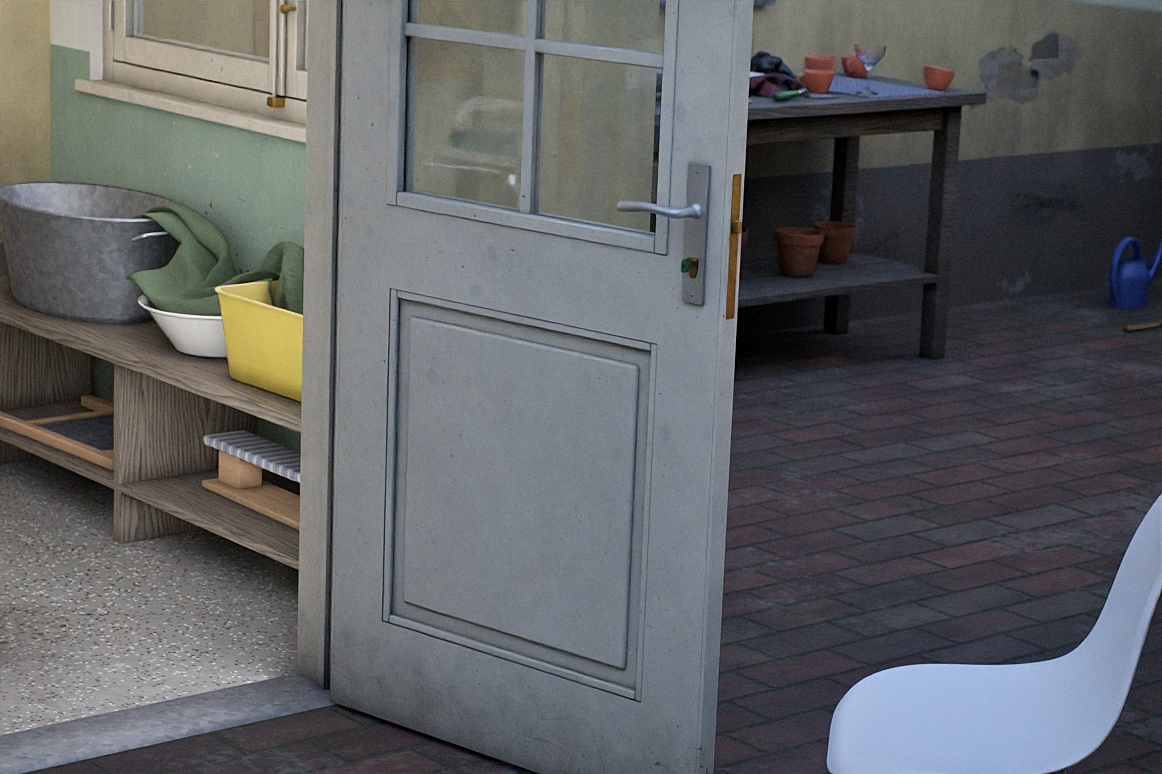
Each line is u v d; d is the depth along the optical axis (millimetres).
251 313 5700
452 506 4904
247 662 5424
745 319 8716
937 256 8406
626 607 4673
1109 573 6264
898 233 9083
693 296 4466
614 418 4627
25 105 6967
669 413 4542
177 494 6088
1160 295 9687
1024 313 9264
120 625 5620
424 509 4951
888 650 5653
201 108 6411
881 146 8953
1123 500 6905
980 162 9269
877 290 9072
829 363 8363
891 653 5634
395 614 5051
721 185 4404
